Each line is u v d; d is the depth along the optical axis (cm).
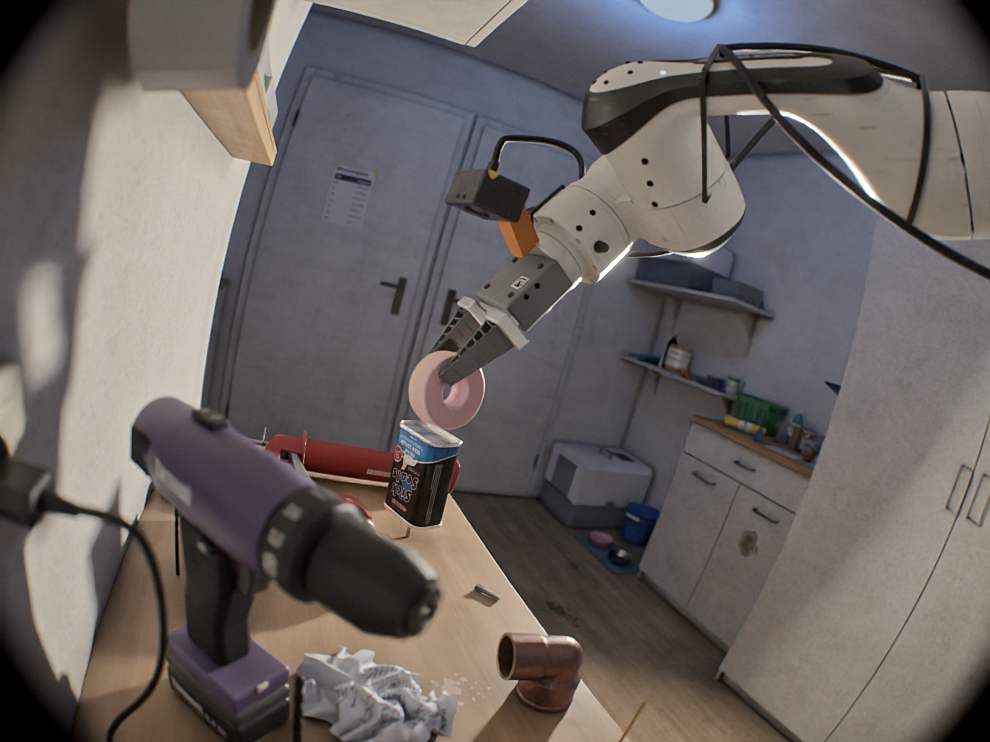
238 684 23.5
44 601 17.5
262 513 20.3
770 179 262.4
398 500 59.6
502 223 47.2
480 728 32.8
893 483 124.6
